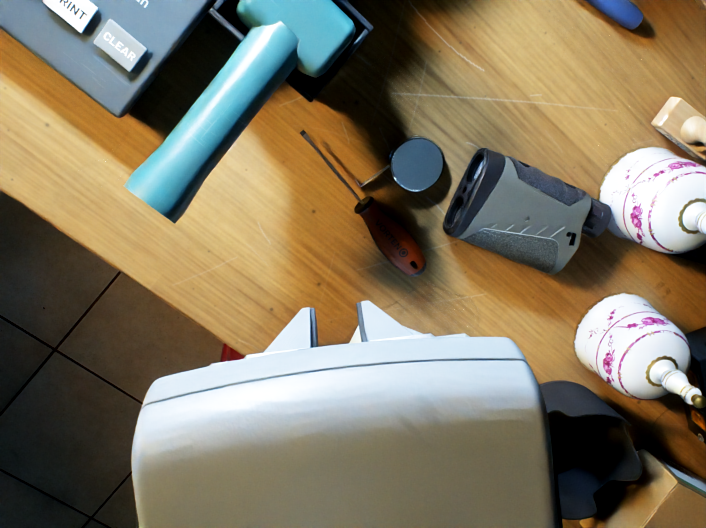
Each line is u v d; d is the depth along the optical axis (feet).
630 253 1.988
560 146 1.850
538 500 0.349
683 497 2.052
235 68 1.289
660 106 1.858
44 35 1.459
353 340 1.855
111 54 1.460
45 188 1.674
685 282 2.049
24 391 4.870
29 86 1.597
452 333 1.980
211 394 0.351
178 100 1.657
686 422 2.217
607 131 1.857
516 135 1.820
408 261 1.798
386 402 0.339
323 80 1.468
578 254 1.963
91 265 4.658
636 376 1.850
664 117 1.813
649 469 2.139
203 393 0.352
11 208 4.459
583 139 1.854
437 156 1.765
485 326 1.990
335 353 0.368
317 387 0.344
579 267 1.977
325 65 1.334
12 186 1.661
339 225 1.822
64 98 1.617
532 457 0.345
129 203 1.717
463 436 0.340
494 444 0.341
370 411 0.338
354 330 1.928
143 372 4.965
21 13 1.438
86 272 4.668
